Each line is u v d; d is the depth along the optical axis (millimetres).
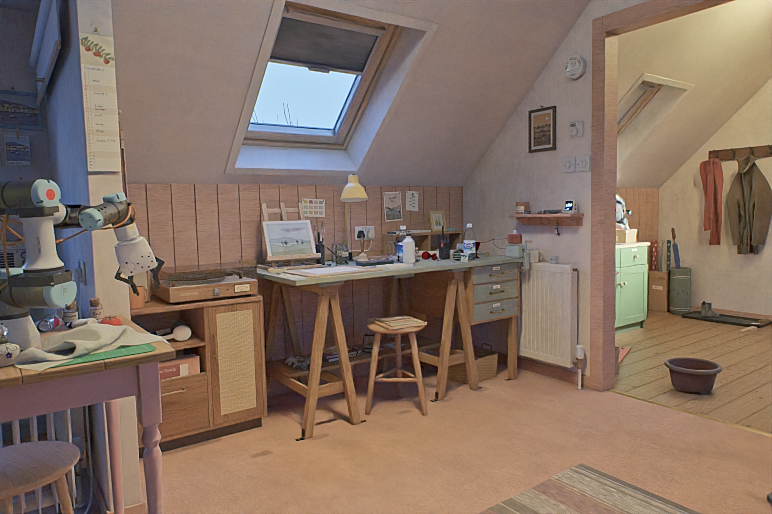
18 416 1217
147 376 1365
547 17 3087
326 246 3199
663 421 2767
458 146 3678
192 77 2445
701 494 2065
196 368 2617
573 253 3336
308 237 3107
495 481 2198
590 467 2289
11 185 1338
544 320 3428
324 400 3185
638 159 4979
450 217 4030
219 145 2811
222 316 2630
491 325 3941
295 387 2810
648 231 5635
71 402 1279
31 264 1349
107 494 1927
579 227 3289
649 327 4889
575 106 3258
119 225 1616
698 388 3119
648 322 5098
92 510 2047
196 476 2295
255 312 2728
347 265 3044
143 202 2798
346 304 3544
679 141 5047
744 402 3006
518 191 3656
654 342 4354
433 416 2902
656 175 5427
